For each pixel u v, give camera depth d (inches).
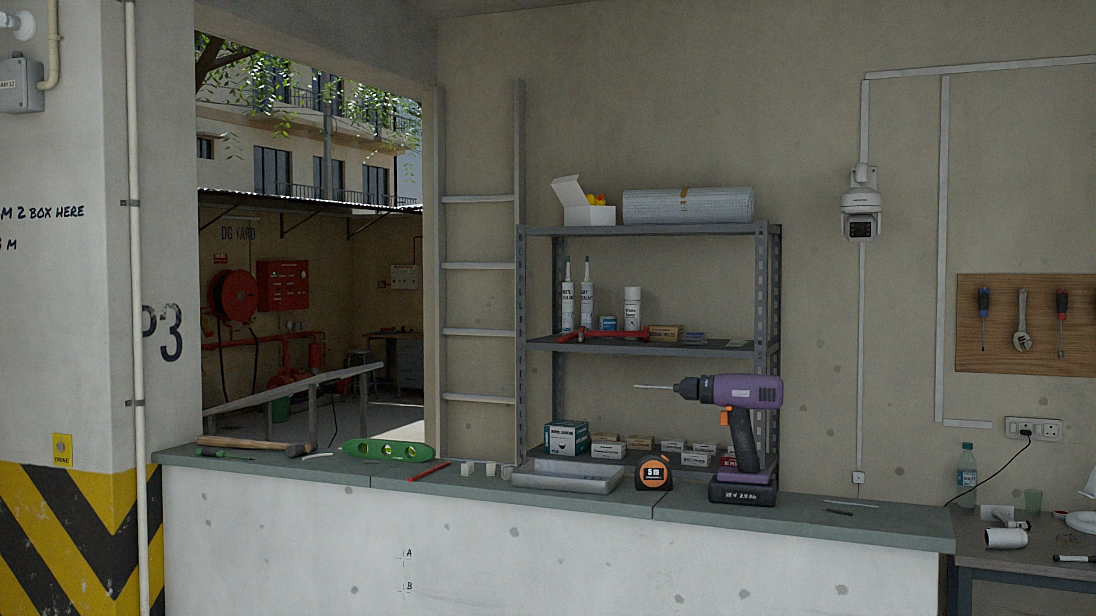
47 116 77.06
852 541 57.35
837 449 126.43
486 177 145.45
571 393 141.53
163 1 80.67
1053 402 115.85
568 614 66.49
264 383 384.17
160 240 80.82
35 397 79.26
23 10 77.09
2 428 81.08
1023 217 116.17
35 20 77.04
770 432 129.24
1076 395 114.82
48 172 77.33
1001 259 117.37
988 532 100.73
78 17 75.13
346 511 73.70
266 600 77.34
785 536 60.12
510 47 142.75
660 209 122.94
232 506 78.30
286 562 76.32
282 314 394.63
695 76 131.64
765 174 128.45
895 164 121.77
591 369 140.05
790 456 128.97
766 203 128.59
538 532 67.11
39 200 77.91
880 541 56.69
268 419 256.83
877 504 62.89
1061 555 97.10
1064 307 112.50
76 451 77.62
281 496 76.19
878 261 123.18
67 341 77.41
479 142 145.64
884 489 124.28
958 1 117.88
